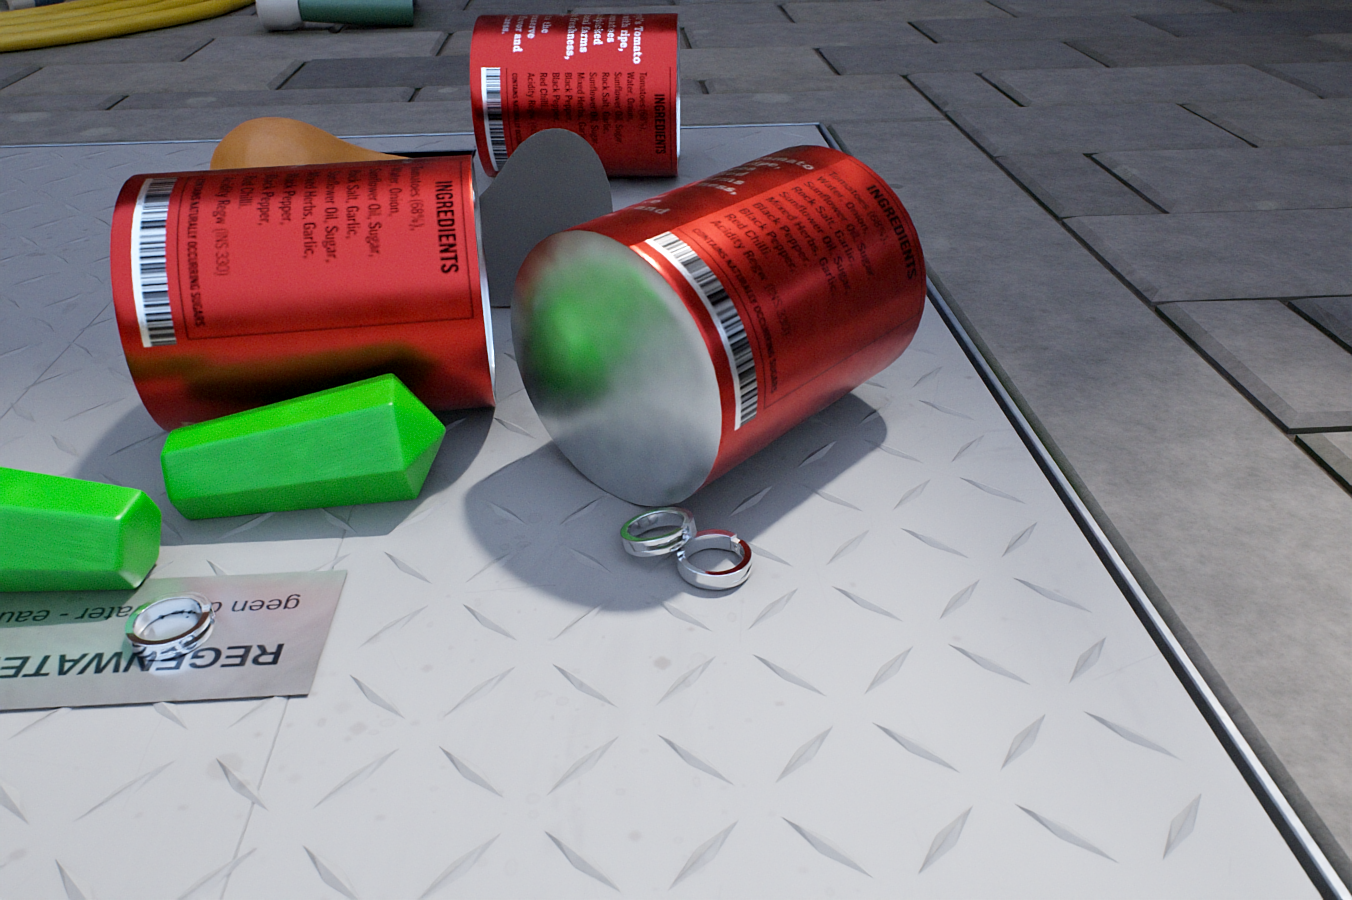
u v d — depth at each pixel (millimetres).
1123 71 831
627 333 305
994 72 834
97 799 241
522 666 276
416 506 338
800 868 223
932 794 239
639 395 313
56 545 288
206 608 289
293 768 248
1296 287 476
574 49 564
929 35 977
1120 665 274
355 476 322
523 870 224
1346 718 256
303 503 333
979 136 690
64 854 228
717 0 1132
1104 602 295
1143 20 1025
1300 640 280
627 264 294
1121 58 871
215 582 305
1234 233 532
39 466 361
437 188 342
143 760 250
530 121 571
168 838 232
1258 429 371
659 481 323
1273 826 231
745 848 228
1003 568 308
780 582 304
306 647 281
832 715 260
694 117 732
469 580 306
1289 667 271
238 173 346
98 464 362
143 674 274
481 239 413
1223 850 226
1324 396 390
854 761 248
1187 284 479
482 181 619
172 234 326
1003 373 410
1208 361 427
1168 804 236
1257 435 368
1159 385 399
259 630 287
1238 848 226
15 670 275
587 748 252
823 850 227
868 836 230
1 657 280
